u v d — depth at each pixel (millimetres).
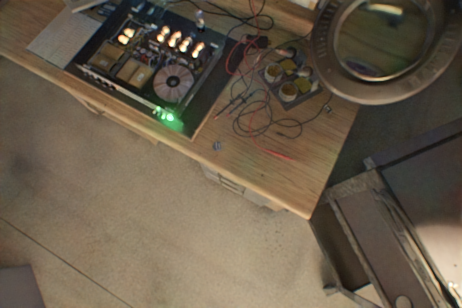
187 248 1680
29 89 2065
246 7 1072
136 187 1807
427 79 452
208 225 1720
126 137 1921
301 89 964
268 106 977
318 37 507
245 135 945
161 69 996
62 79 1036
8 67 2133
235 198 1768
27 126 1968
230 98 991
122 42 1047
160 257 1667
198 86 963
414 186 723
